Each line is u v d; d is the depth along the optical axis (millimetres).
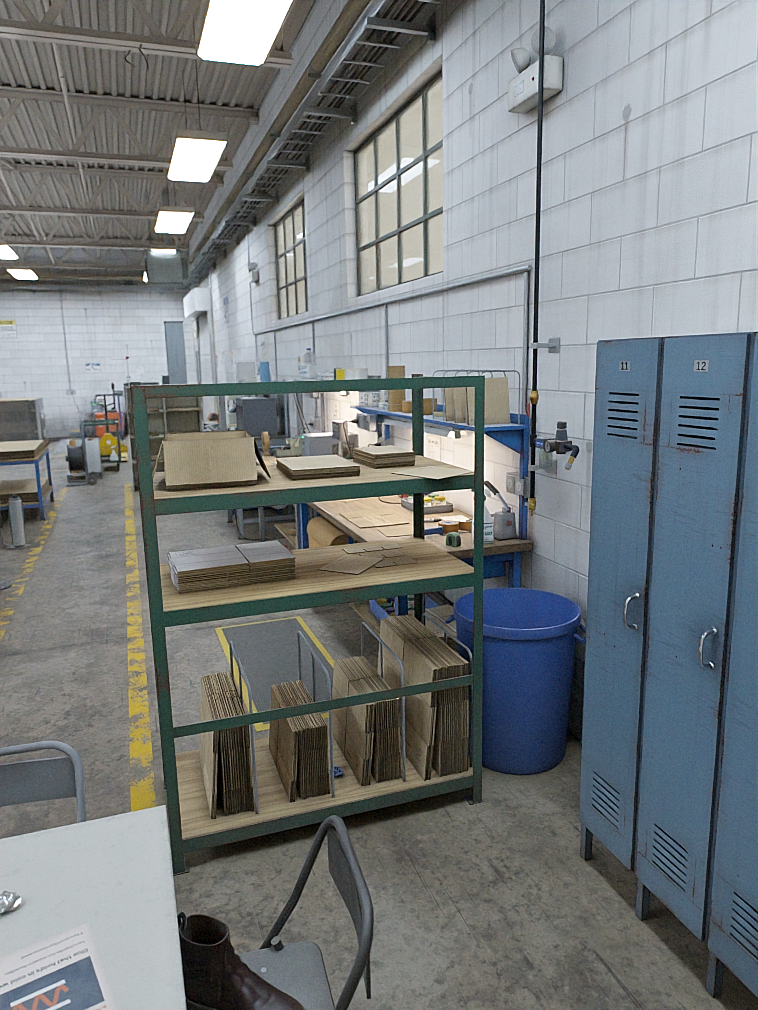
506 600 3500
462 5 3870
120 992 1224
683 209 2503
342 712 3105
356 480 2597
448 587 2732
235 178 11103
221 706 2753
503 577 3971
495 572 3671
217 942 1533
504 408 3593
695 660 1965
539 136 3105
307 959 1635
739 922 1893
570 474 3282
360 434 6202
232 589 2614
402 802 2834
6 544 7347
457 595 4571
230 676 3013
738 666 1823
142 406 2258
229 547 2879
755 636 1765
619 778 2334
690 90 2429
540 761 3131
